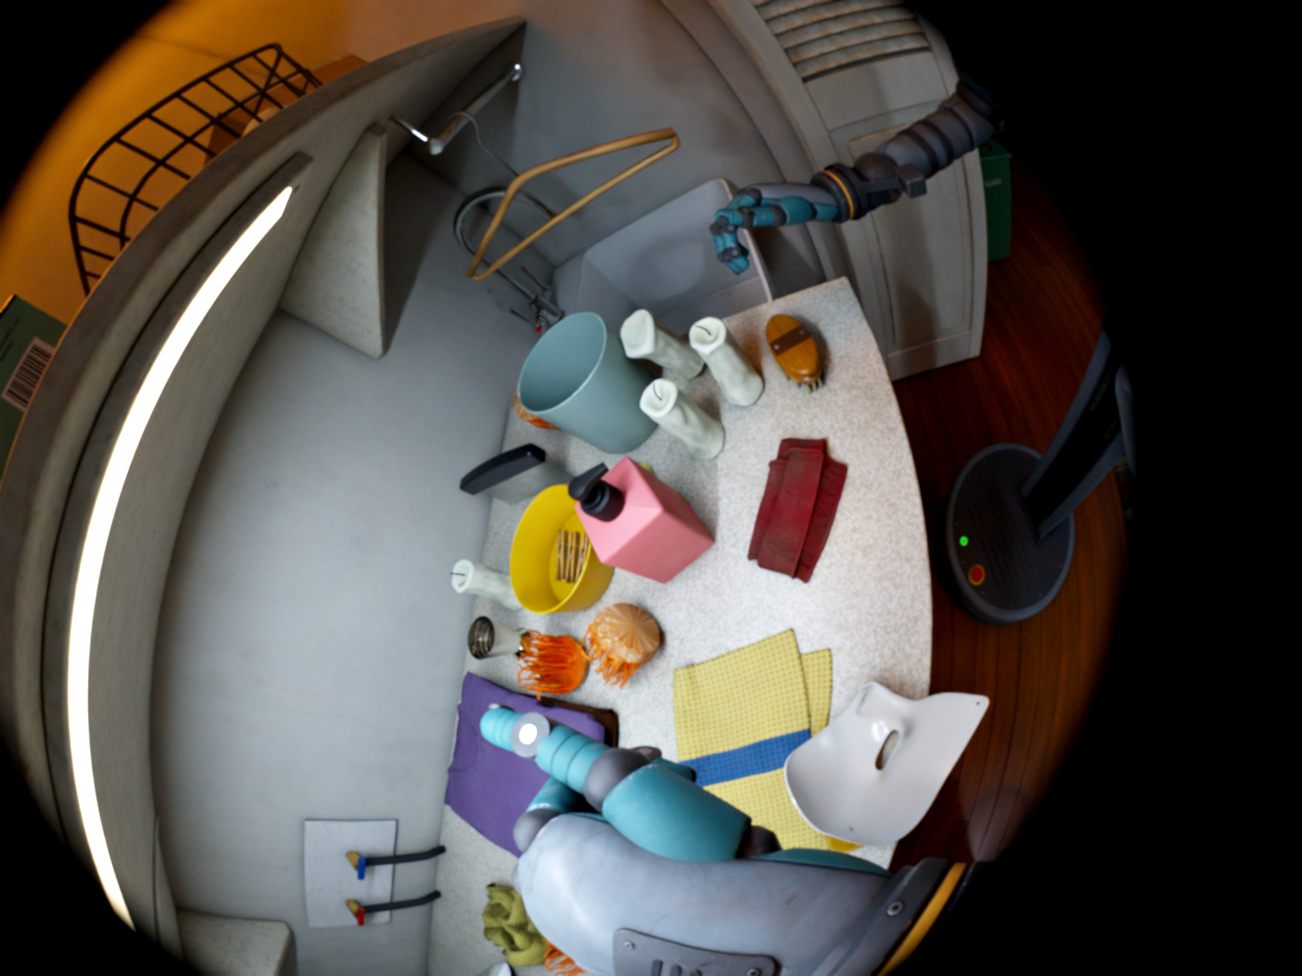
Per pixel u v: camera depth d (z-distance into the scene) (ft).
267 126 0.379
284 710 1.377
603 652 1.404
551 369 1.864
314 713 1.474
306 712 1.448
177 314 0.368
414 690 1.870
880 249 1.938
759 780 0.874
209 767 1.019
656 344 1.434
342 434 1.874
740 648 1.130
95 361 0.233
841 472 1.068
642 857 0.203
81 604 0.244
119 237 0.335
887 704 0.688
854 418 1.086
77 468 0.254
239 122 0.808
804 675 0.942
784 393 1.327
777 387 1.357
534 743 0.373
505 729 0.409
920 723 0.591
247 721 1.235
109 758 0.345
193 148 1.183
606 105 1.942
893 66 0.654
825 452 1.125
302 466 1.699
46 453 0.180
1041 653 1.105
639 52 1.495
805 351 1.170
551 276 3.406
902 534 0.859
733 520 1.331
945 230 1.465
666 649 1.331
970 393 2.367
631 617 1.351
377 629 1.814
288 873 1.028
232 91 1.279
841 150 1.415
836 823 0.547
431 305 2.401
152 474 0.634
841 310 1.207
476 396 2.547
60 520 0.226
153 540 0.791
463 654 2.129
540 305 2.822
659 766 0.296
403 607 1.942
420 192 2.464
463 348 2.536
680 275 3.146
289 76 0.482
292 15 0.999
